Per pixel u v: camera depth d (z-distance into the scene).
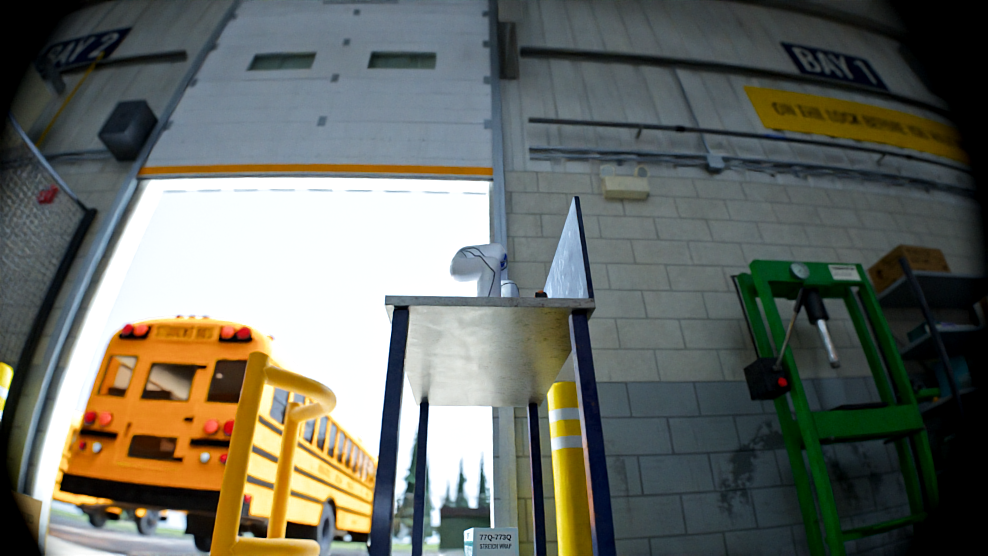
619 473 2.259
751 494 2.217
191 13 4.385
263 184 3.307
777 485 2.241
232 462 1.493
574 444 1.853
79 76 3.839
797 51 4.485
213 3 4.530
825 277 2.380
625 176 3.324
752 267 2.425
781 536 2.109
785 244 3.075
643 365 2.565
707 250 3.008
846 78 4.308
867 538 2.087
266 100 3.503
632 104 3.769
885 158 3.674
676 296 2.810
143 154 3.134
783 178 3.419
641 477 2.253
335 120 3.396
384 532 0.868
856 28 5.096
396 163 3.185
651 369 2.555
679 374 2.545
